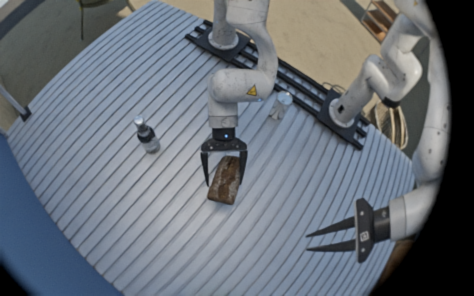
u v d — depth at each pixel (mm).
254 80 486
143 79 883
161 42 980
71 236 588
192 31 1022
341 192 660
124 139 763
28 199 560
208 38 953
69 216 622
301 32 2322
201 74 892
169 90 857
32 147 736
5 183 480
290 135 769
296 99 816
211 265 568
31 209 525
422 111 1838
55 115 807
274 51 455
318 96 824
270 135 783
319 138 772
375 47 2312
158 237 621
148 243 600
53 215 617
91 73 904
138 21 1058
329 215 624
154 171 712
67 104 836
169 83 874
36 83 2005
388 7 2130
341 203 647
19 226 382
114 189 688
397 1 292
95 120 808
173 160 743
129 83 874
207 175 593
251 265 573
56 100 841
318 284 503
